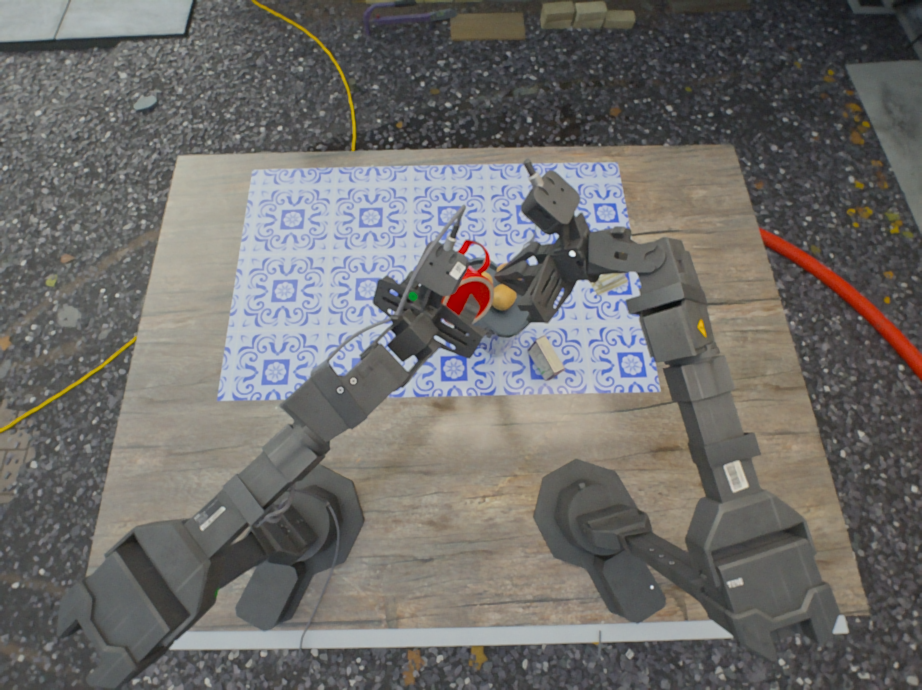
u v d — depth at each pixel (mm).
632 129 2157
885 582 1496
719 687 1402
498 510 740
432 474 760
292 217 932
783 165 2076
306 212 936
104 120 2202
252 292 875
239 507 326
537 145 2127
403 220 928
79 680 1415
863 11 2424
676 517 734
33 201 2036
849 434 1658
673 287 307
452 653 1440
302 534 611
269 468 338
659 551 473
